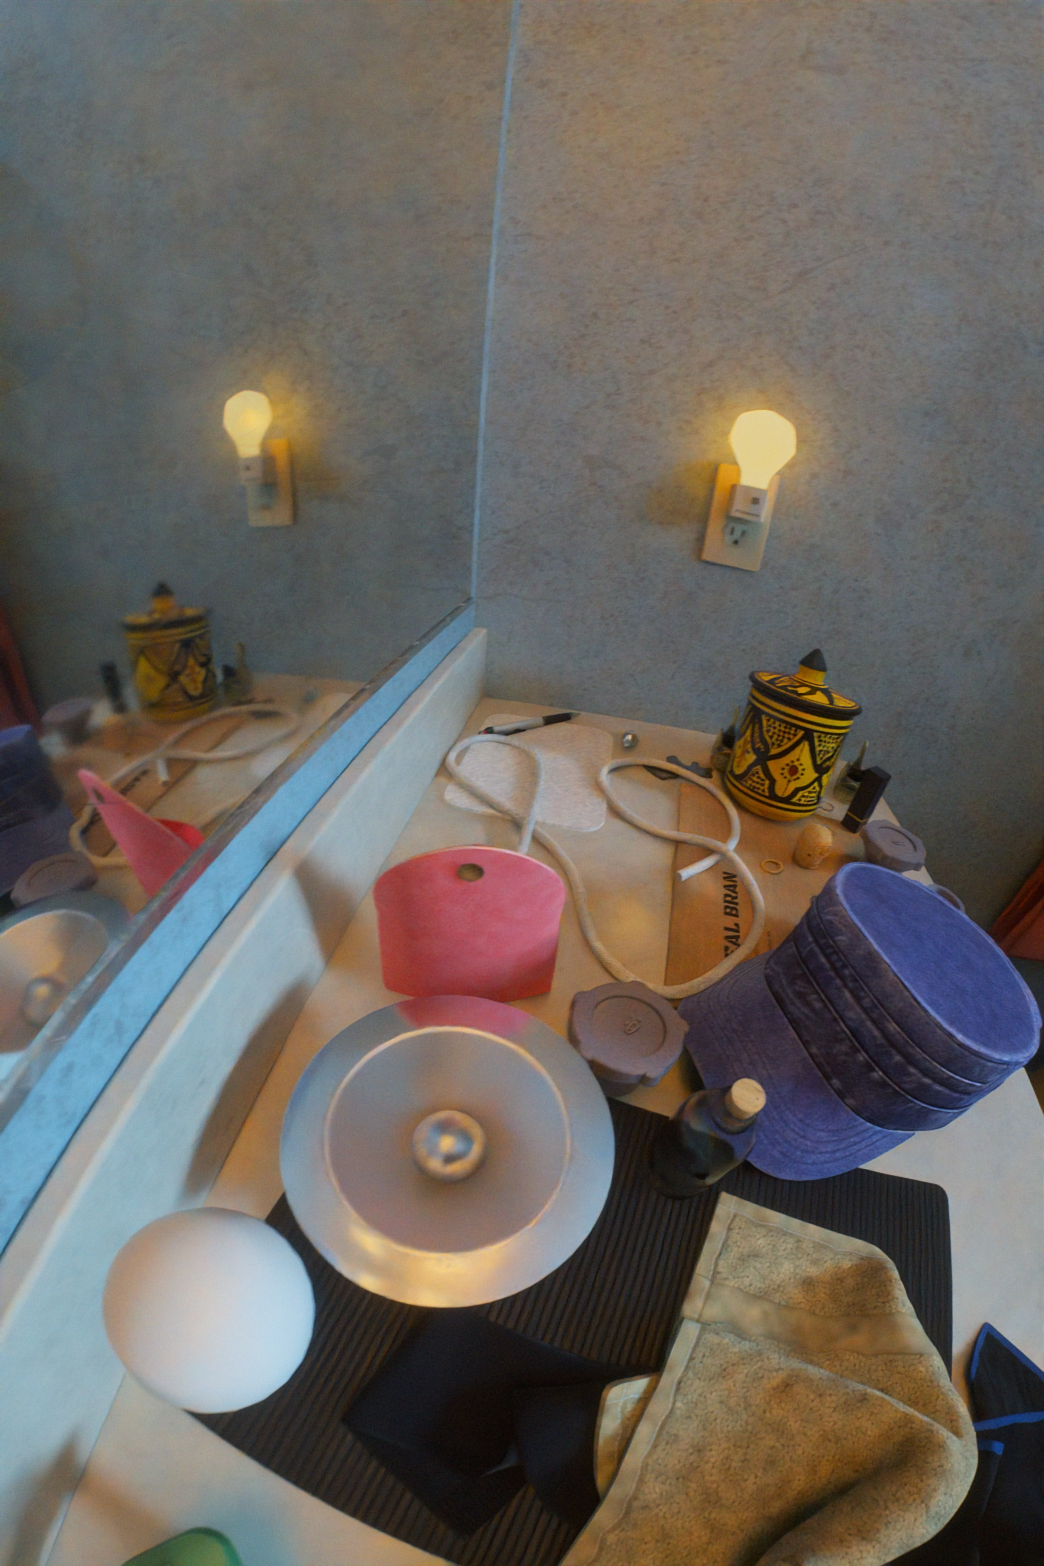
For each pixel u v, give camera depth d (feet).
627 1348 0.581
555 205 1.132
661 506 1.735
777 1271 0.656
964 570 1.583
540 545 1.907
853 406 1.362
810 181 0.916
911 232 0.928
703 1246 0.701
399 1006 0.859
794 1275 0.648
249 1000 0.821
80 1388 0.362
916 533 1.561
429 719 1.600
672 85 0.787
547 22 0.674
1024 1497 0.267
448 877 0.808
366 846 1.272
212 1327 0.337
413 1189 0.686
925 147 0.714
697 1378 0.508
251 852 0.880
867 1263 0.643
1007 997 0.798
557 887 0.886
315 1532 0.338
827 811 1.825
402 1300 0.503
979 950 0.915
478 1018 0.851
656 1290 0.653
